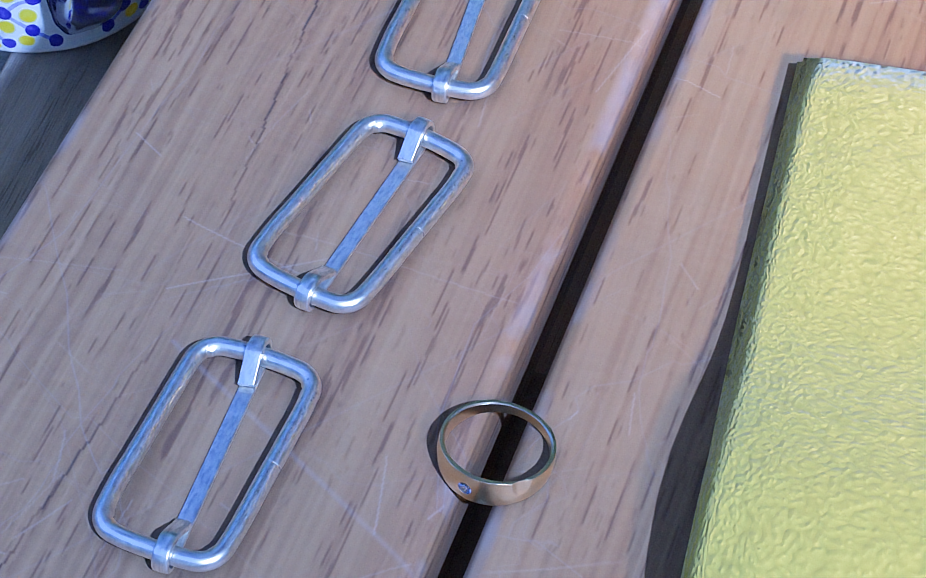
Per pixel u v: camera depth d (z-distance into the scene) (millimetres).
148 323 451
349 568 416
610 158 490
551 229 466
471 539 450
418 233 460
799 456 412
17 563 416
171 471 429
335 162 472
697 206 471
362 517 423
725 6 507
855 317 443
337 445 433
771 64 496
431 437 434
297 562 417
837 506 404
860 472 408
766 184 474
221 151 479
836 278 450
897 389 428
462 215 468
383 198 470
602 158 482
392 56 492
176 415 437
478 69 494
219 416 437
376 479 428
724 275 459
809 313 444
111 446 432
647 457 432
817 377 431
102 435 434
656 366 445
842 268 451
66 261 460
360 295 450
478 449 436
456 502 429
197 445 433
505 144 480
